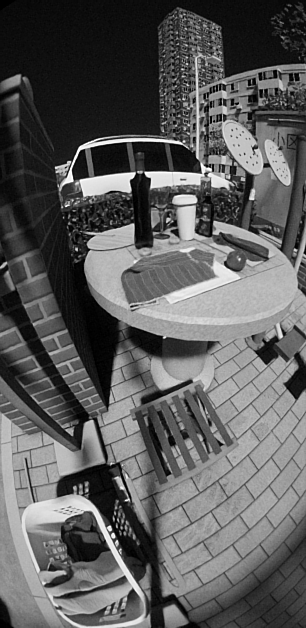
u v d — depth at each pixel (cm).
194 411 61.2
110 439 77.8
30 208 31.0
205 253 54.1
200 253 53.4
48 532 31.8
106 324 139.7
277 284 41.8
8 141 18.9
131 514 51.2
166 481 43.6
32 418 43.0
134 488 60.5
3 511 34.4
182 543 41.3
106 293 39.7
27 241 34.2
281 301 36.3
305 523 32.7
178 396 66.1
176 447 75.5
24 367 52.6
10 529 28.6
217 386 99.3
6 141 18.6
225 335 34.4
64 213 148.4
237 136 95.5
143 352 119.5
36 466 60.4
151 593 21.6
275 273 46.4
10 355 47.3
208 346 121.8
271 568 21.6
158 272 42.7
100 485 60.3
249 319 32.9
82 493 56.0
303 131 126.5
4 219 28.1
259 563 26.1
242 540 37.9
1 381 31.5
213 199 221.5
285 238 76.6
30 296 41.4
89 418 85.3
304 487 47.4
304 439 66.5
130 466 68.5
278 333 100.1
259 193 251.8
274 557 25.8
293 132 141.4
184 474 45.2
